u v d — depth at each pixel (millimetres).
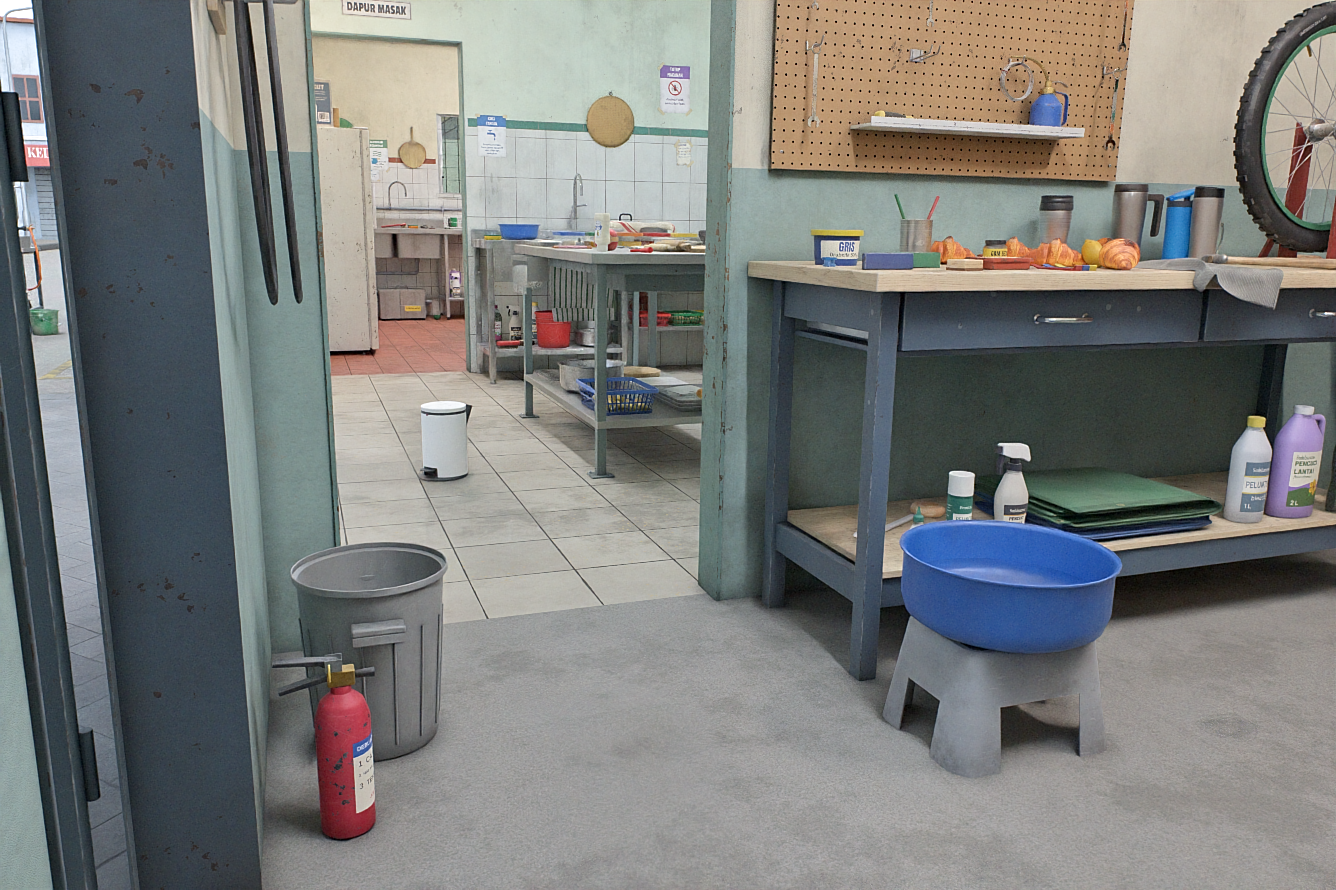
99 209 1207
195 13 1308
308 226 2124
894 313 2027
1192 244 2613
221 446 1308
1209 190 2562
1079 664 1872
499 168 6425
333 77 9897
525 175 6489
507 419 5058
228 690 1376
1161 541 2410
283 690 1549
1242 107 2455
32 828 366
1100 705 1904
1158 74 2785
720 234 2472
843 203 2538
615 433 4757
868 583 2141
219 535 1330
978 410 2811
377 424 4885
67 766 1299
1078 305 2177
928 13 2484
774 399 2494
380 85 10057
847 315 2158
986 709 1807
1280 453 2577
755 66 2386
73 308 1209
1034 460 2915
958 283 1996
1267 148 2972
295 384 2180
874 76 2469
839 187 2525
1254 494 2531
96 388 1245
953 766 1822
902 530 2448
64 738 1290
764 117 2420
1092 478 2631
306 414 2201
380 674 1787
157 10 1186
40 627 1256
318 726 1565
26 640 367
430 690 1875
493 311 6070
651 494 3686
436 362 7082
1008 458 2881
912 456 2767
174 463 1293
